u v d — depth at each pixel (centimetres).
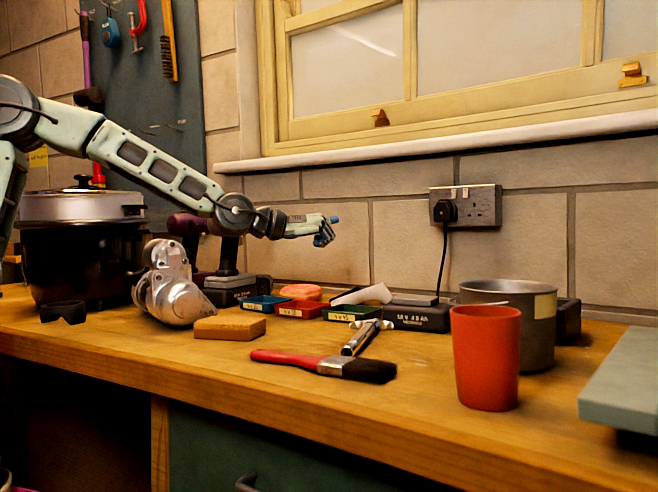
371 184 128.4
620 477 43.0
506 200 109.1
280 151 157.4
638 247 96.2
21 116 90.7
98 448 146.8
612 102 105.2
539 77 114.9
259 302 121.6
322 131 150.3
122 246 122.4
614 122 93.4
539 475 44.9
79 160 207.7
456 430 51.2
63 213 116.3
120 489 152.4
